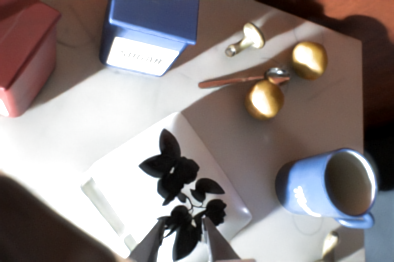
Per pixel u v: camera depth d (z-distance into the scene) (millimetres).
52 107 360
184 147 356
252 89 425
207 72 441
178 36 315
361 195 395
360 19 555
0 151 333
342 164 414
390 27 566
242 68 463
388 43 611
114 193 326
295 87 491
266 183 438
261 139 450
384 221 929
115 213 353
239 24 477
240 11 483
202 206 348
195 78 432
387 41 606
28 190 66
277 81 477
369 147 1028
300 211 413
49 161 348
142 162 336
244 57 468
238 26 476
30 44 264
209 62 445
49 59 321
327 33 539
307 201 384
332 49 535
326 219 462
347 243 466
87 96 377
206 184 356
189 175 350
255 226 420
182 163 350
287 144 464
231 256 173
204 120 424
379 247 927
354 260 464
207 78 439
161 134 353
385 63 678
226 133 432
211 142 422
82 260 59
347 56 544
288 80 477
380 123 1008
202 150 368
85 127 369
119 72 396
